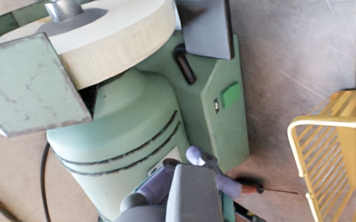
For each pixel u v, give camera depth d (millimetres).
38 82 154
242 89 344
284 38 267
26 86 156
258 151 405
